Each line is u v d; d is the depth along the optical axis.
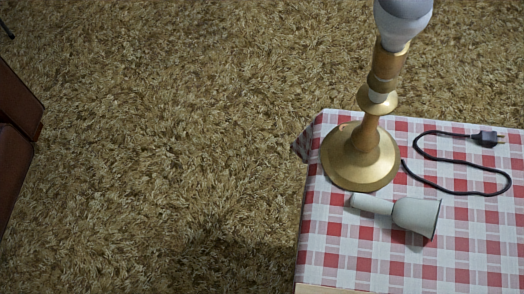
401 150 0.768
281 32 1.857
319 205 0.733
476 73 1.712
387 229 0.707
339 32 1.849
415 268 0.676
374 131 0.670
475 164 0.740
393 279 0.670
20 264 1.475
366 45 1.800
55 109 1.755
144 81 1.789
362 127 0.668
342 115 0.809
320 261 0.691
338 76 1.739
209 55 1.826
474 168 0.744
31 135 1.578
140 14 1.958
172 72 1.800
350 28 1.855
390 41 0.477
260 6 1.935
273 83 1.745
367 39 1.817
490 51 1.753
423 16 0.434
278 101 1.707
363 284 0.670
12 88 1.436
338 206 0.730
